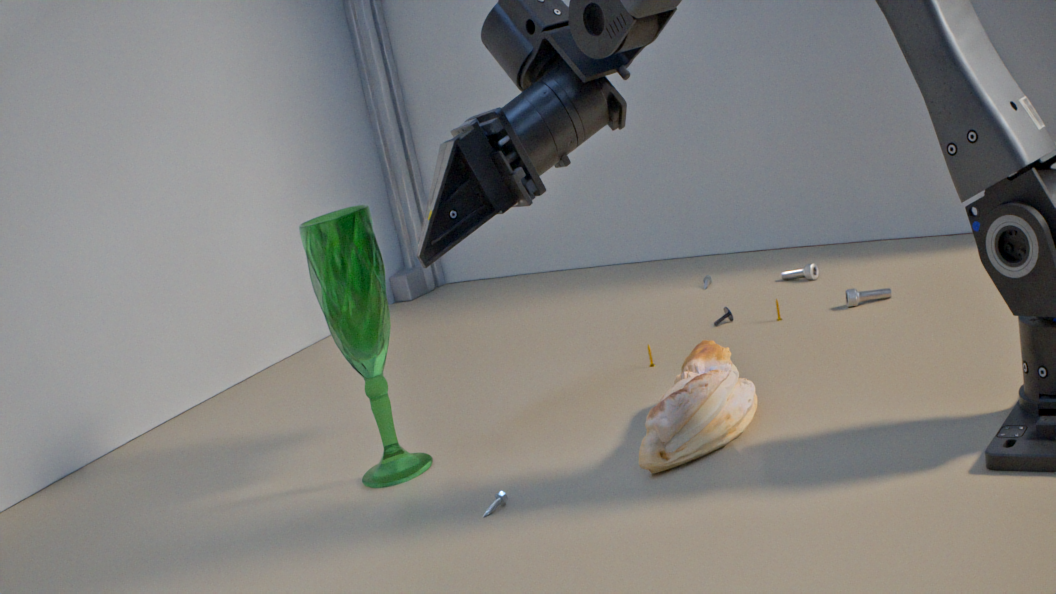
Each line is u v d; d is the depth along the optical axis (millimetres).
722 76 1389
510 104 969
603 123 992
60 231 1307
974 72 714
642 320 1280
